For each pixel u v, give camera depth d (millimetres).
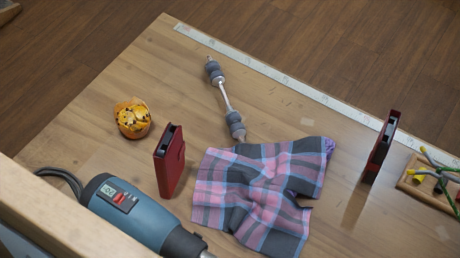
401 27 2644
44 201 471
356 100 2398
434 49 2570
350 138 1205
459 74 2489
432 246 1071
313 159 1134
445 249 1068
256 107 1246
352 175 1154
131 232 862
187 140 1194
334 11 2695
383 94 2419
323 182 1144
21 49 2524
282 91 1273
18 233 551
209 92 1267
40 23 2615
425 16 2687
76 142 1186
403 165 1170
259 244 1063
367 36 2608
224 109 1241
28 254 595
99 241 452
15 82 2419
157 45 1343
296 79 1293
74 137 1193
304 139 1170
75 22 2623
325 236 1078
